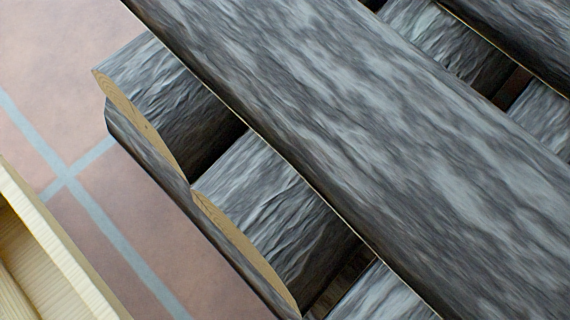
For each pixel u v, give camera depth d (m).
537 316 0.246
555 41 0.331
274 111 0.316
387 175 0.277
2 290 0.386
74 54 0.500
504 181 0.266
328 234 0.332
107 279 0.409
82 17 0.519
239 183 0.332
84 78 0.488
